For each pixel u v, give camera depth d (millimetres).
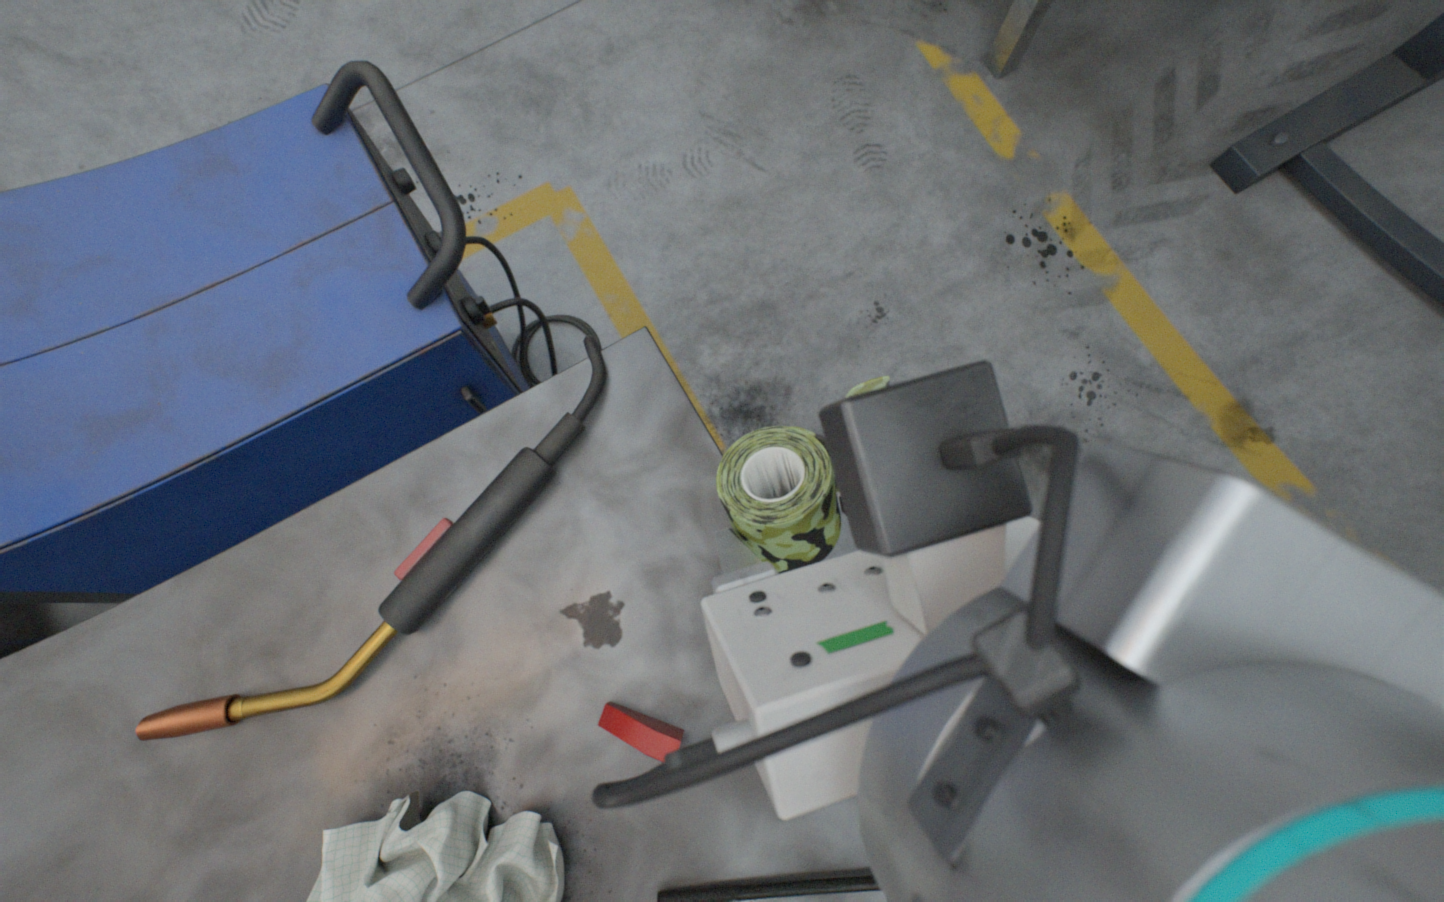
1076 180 1613
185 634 573
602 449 604
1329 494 1450
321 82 1683
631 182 1623
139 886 536
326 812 543
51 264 831
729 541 344
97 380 801
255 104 1669
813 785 204
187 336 813
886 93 1668
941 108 1658
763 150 1639
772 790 203
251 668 567
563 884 517
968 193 1609
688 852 534
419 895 480
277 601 578
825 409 205
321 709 559
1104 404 1495
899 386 193
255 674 566
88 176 855
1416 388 1496
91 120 1653
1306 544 125
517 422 610
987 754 135
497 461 603
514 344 1519
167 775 551
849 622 229
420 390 880
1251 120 1636
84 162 1632
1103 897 107
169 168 859
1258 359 1514
